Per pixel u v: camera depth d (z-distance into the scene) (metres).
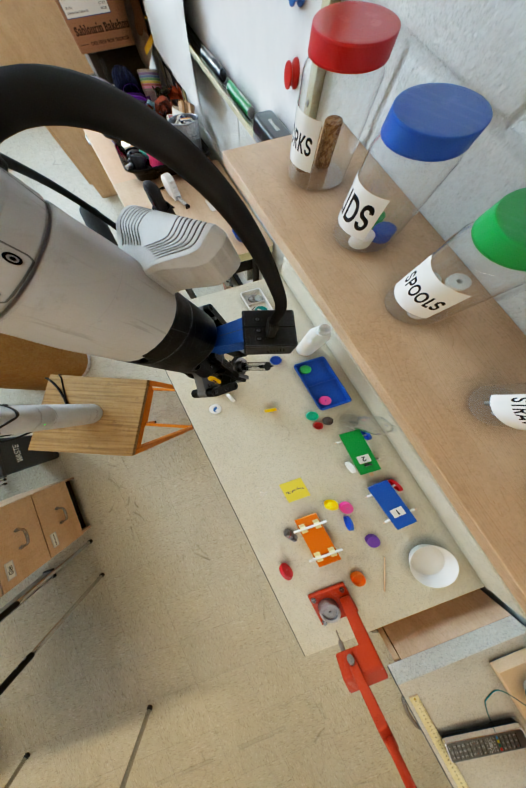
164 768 0.979
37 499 0.992
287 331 0.134
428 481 0.498
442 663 0.450
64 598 1.108
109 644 1.070
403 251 0.249
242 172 0.272
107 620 1.089
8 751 0.991
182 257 0.077
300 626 0.491
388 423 0.530
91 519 1.180
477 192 0.210
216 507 1.192
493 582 0.466
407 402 0.215
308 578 0.510
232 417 0.584
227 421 0.582
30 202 0.052
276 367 0.611
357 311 0.234
